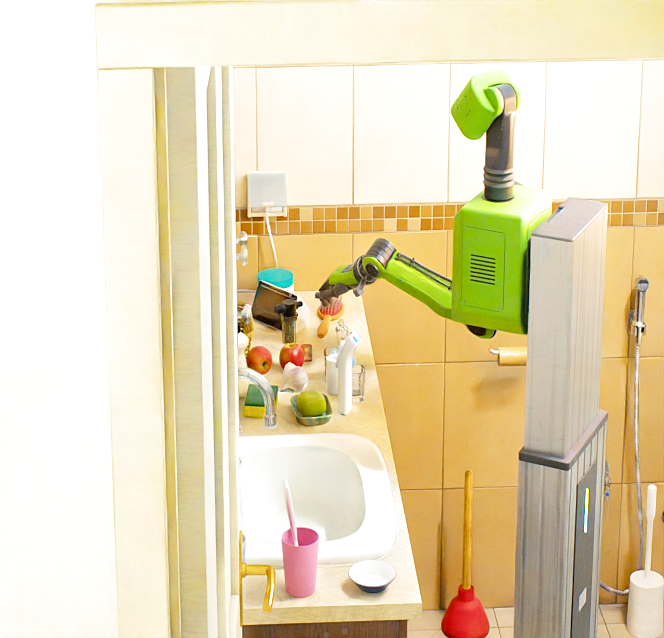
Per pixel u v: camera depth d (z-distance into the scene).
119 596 2.122
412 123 4.846
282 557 3.647
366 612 3.532
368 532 3.730
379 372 5.046
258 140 4.837
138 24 1.930
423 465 5.134
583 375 3.877
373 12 1.940
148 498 2.088
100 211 2.001
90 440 2.078
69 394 2.061
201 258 2.214
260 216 4.886
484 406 5.092
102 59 1.939
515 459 5.143
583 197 4.930
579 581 3.988
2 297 2.023
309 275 4.953
